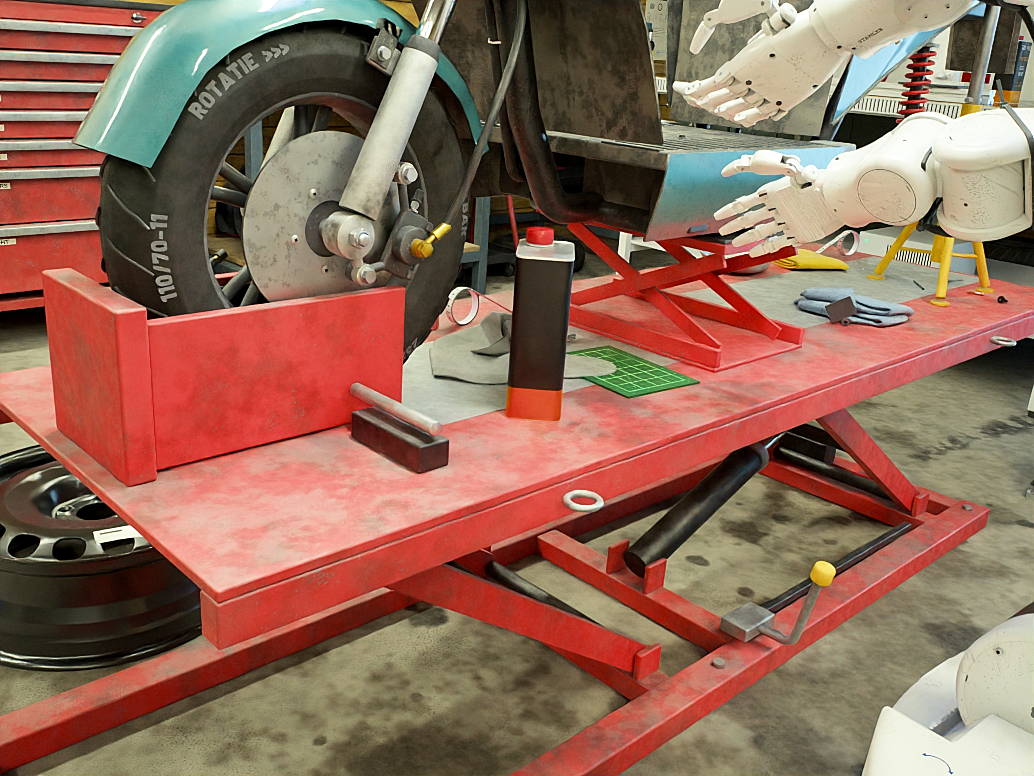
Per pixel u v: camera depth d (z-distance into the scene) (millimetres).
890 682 1553
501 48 1183
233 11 890
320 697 1427
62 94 2641
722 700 1464
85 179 2745
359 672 1489
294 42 937
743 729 1420
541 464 1022
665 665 1557
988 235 903
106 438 923
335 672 1485
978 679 894
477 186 1449
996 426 2725
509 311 1582
